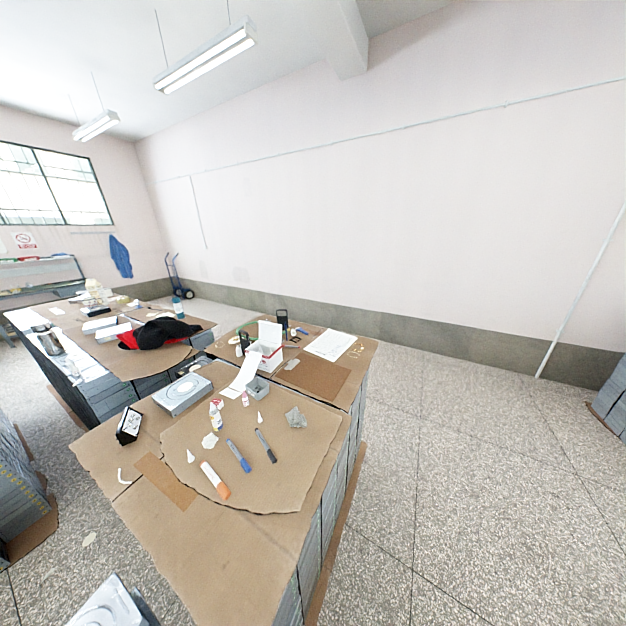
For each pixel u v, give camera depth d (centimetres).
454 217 214.8
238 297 432.7
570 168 168.0
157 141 387.2
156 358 110.5
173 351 116.6
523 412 186.2
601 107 151.6
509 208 193.0
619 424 163.8
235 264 402.2
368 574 101.0
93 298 170.1
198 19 177.3
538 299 205.5
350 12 159.9
